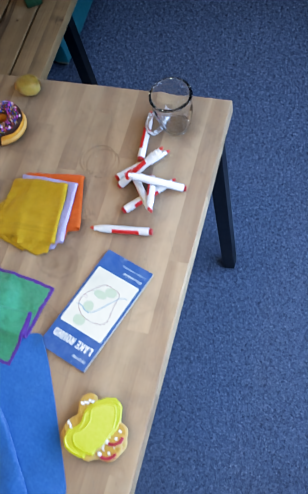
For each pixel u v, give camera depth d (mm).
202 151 1180
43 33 1741
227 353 1795
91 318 1066
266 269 1883
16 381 1042
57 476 974
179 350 1815
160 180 1122
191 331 1833
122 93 1255
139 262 1104
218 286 1879
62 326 1067
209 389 1760
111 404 975
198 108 1220
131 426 993
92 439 954
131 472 965
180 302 1071
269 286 1860
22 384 1039
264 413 1717
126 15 2347
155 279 1088
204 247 1935
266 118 2095
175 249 1106
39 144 1229
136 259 1107
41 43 1727
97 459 979
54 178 1178
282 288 1853
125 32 2315
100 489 961
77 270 1112
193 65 2218
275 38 2224
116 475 966
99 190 1172
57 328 1066
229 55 2217
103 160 1197
